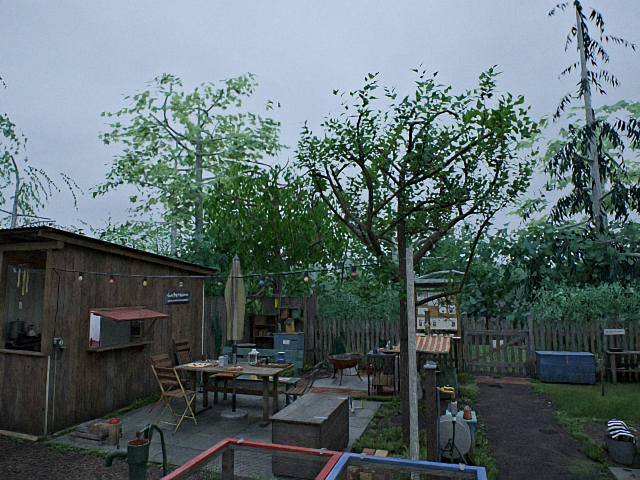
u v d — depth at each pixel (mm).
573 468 4165
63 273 5523
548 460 4390
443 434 4141
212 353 8850
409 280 3896
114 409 6231
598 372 8979
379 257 4709
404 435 4835
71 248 5662
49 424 5193
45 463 4326
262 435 5315
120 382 6378
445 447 4070
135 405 6545
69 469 4199
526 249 15208
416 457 3689
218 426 5669
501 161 5102
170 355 7549
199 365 6142
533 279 14494
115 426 4921
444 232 5597
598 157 15397
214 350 8929
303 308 10195
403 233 5137
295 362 6828
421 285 9314
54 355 5327
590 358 7796
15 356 5394
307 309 10274
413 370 3786
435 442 3796
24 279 5493
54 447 4798
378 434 5343
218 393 7525
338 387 7974
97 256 6084
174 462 4439
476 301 14718
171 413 6262
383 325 9636
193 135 17723
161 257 7333
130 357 6608
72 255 5672
